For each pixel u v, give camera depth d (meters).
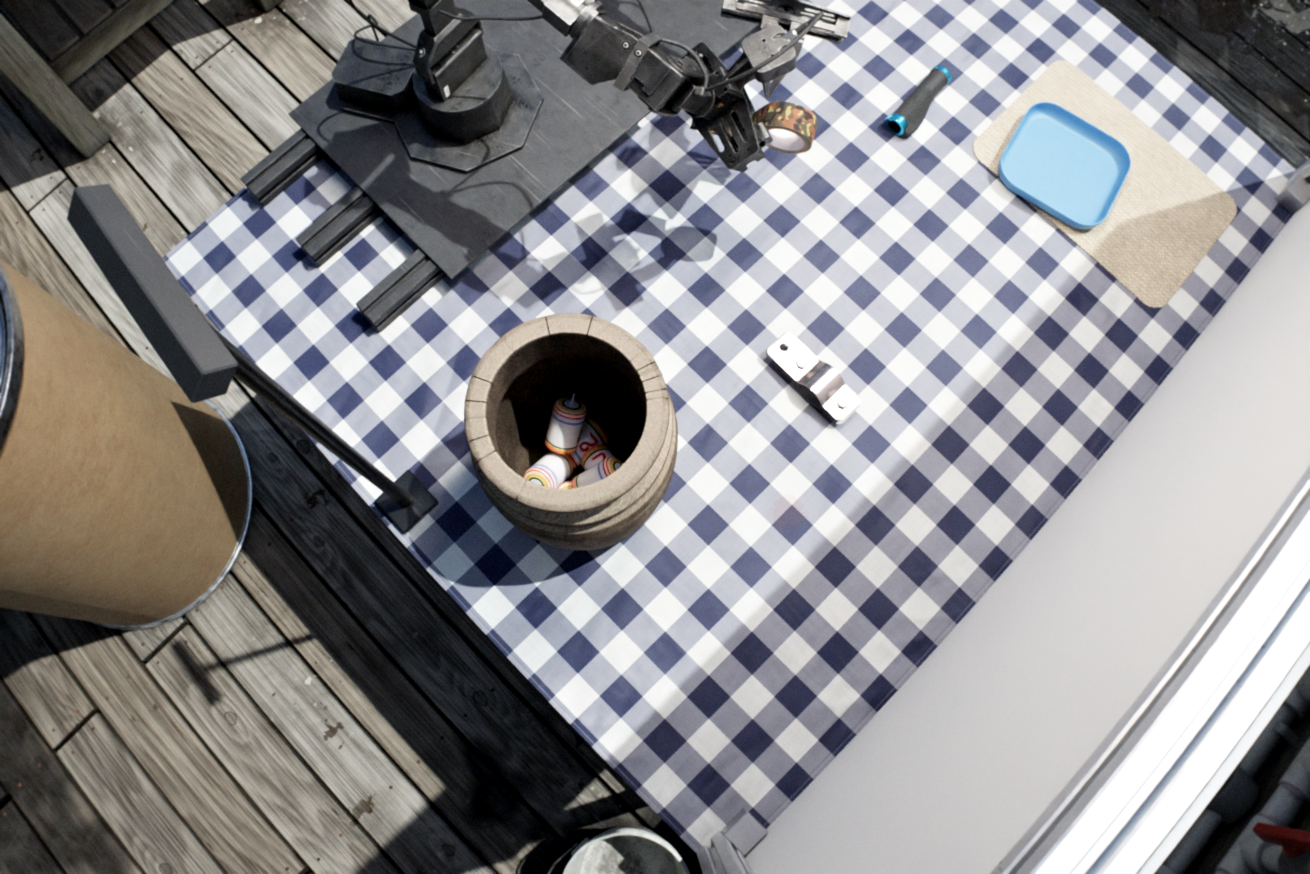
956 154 1.369
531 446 1.218
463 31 1.173
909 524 1.221
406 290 1.261
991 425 1.257
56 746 1.916
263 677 1.963
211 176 2.289
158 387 1.730
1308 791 1.058
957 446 1.249
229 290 1.305
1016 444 1.250
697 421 1.256
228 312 1.296
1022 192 1.327
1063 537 1.071
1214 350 1.135
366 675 1.968
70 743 1.915
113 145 2.385
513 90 1.329
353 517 2.079
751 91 1.394
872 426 1.256
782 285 1.309
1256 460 0.697
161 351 0.542
